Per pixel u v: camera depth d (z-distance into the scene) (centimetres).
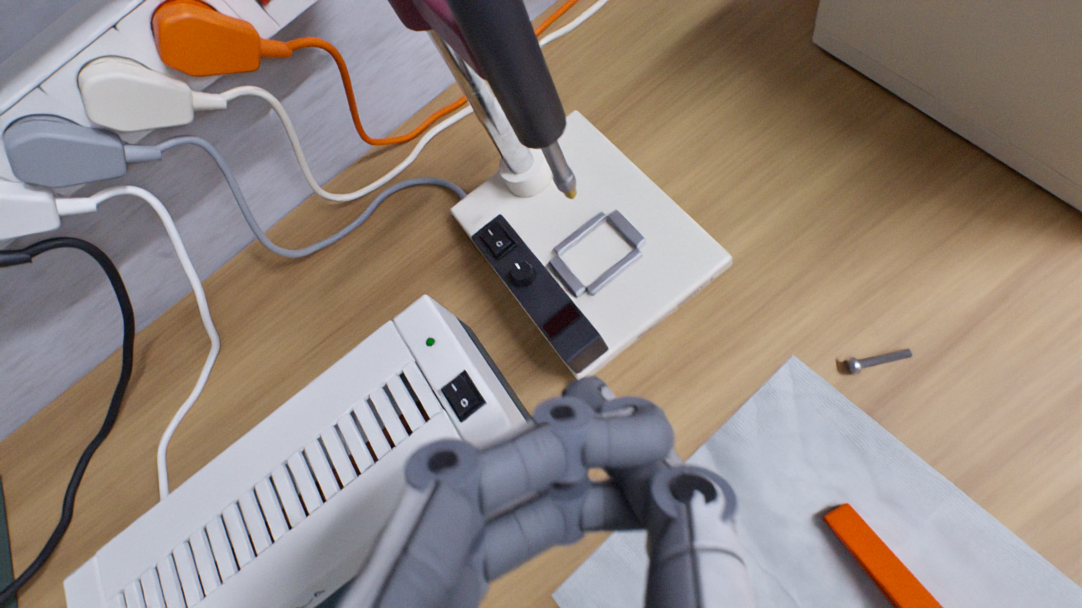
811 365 31.5
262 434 31.8
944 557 26.6
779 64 39.1
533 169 37.2
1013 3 25.7
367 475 29.0
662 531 12.5
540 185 38.2
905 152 34.3
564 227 37.3
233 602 28.6
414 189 44.7
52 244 33.8
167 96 30.9
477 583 12.6
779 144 36.9
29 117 29.5
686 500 12.4
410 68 45.1
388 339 31.6
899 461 28.5
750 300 33.8
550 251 36.9
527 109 21.2
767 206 35.6
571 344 30.9
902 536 27.4
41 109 29.5
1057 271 29.6
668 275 33.9
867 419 29.6
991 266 30.6
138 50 30.0
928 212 32.6
